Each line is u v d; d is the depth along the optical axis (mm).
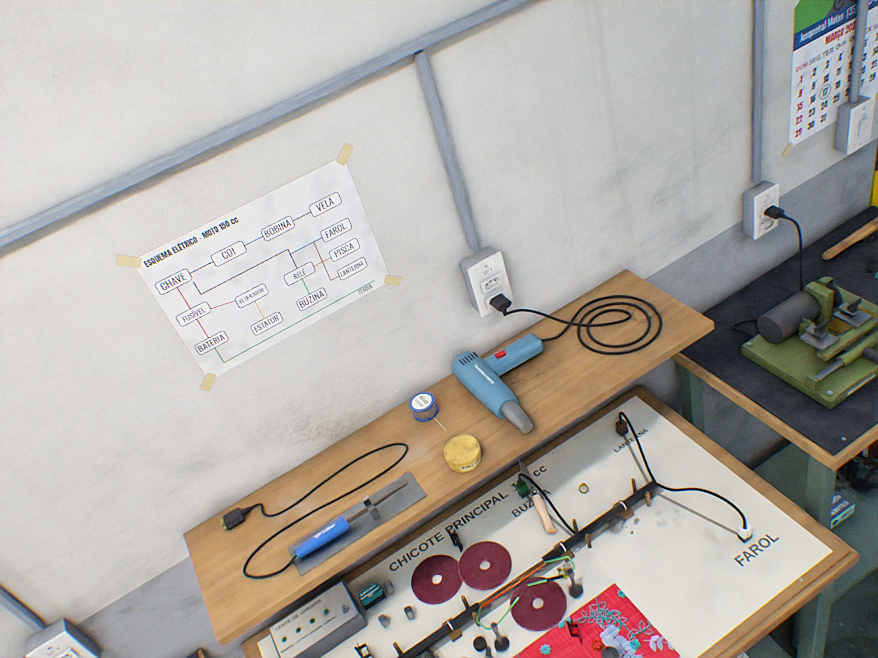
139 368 1172
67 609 1324
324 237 1222
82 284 1067
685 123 1502
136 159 1022
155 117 1009
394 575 1605
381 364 1411
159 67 982
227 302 1191
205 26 986
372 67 1106
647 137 1470
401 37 1125
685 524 1518
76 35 919
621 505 1558
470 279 1367
